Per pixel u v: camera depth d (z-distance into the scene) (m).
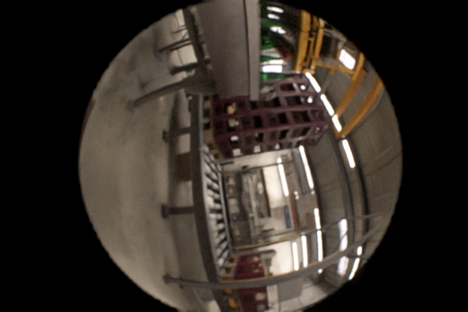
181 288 1.038
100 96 0.517
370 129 3.363
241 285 0.891
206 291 1.590
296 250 4.620
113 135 0.783
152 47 1.179
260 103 1.964
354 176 4.796
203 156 1.702
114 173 0.769
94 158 0.537
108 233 0.493
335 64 0.842
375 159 3.280
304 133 2.193
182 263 1.388
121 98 0.844
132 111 1.052
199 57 0.783
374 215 1.308
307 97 2.097
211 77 0.976
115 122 0.801
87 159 0.446
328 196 7.324
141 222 0.971
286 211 5.629
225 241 2.136
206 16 0.365
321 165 7.932
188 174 2.022
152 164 1.387
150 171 1.327
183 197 2.059
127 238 0.699
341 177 3.158
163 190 1.527
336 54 0.775
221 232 2.246
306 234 2.341
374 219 3.039
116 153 0.820
